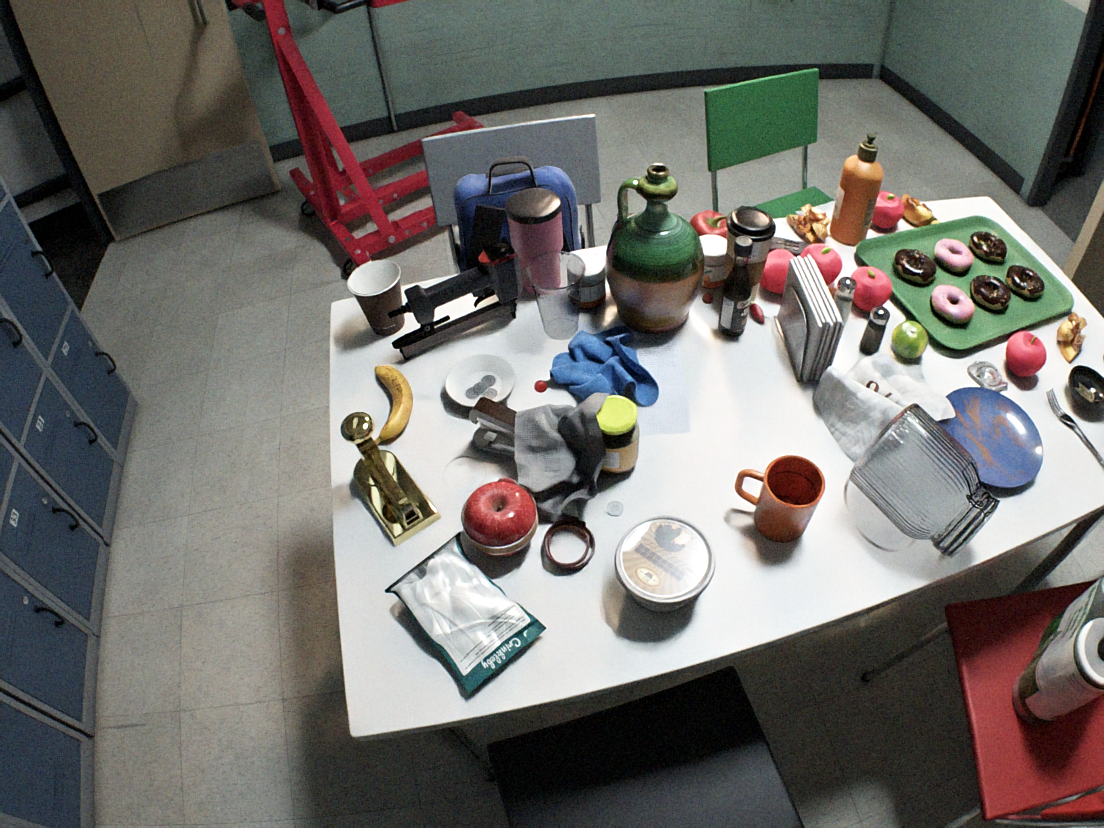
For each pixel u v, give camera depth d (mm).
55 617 1362
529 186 1270
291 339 2264
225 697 1466
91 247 2845
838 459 952
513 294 1111
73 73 2139
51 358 1588
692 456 972
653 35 3095
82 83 2189
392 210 2726
